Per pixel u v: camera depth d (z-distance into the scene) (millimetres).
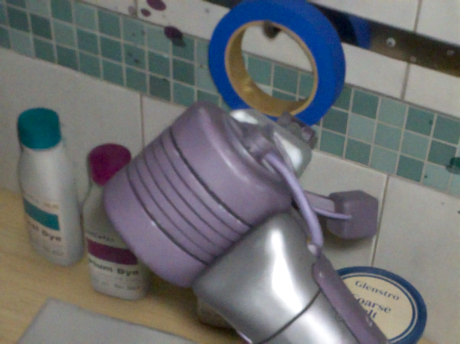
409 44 729
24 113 850
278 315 434
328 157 839
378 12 727
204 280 443
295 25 711
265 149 442
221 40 743
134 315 911
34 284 926
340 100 794
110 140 926
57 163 868
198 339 899
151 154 432
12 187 1029
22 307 902
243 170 419
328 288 442
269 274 431
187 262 438
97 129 923
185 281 447
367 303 821
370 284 839
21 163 879
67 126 935
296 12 707
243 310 435
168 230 427
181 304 929
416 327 807
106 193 440
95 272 906
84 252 966
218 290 439
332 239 902
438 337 936
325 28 719
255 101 773
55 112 856
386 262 896
